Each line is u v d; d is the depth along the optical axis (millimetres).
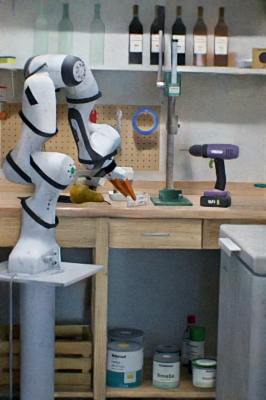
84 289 4186
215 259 4202
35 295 3126
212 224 3648
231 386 3146
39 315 3135
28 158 3101
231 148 3667
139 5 4068
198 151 3707
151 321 4217
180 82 3778
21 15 4046
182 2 4076
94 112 4052
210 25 4093
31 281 2998
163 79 4099
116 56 4086
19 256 3057
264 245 2968
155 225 3616
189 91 4118
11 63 3956
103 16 4065
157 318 4217
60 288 4180
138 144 4115
